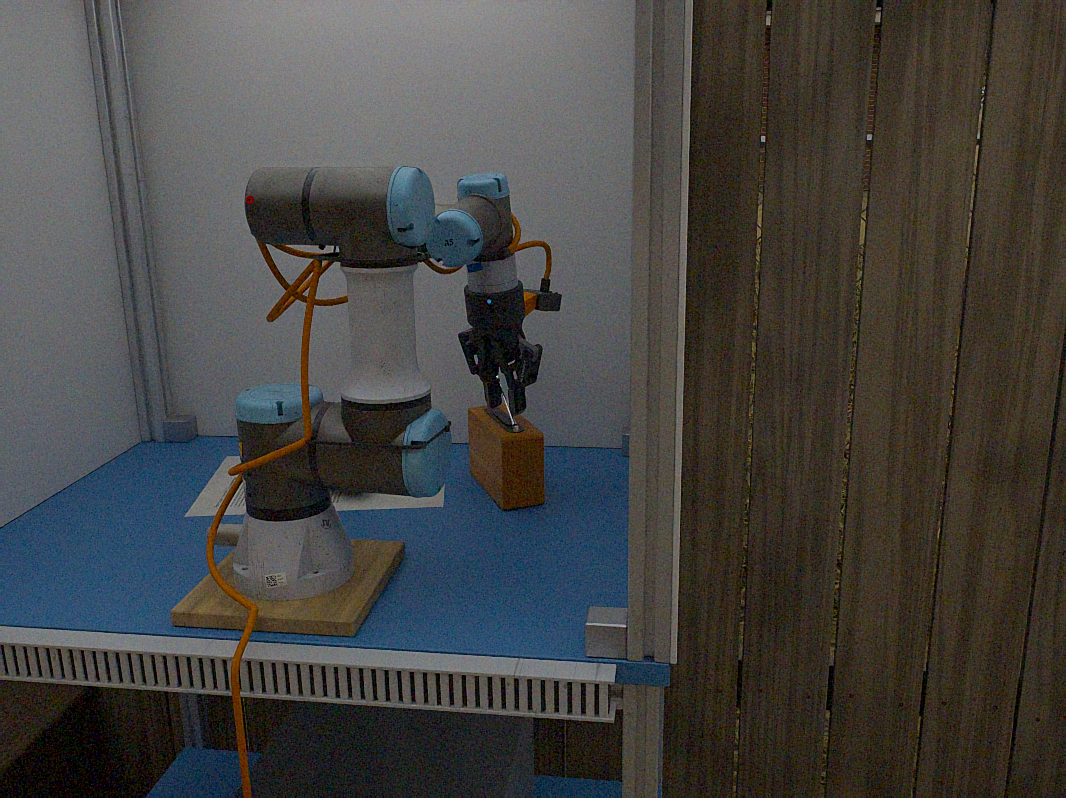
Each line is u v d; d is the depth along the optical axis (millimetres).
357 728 1496
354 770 1400
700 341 1513
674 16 782
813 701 1647
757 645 1634
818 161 1416
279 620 1000
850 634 1606
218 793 1633
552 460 1488
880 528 1551
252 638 997
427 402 993
